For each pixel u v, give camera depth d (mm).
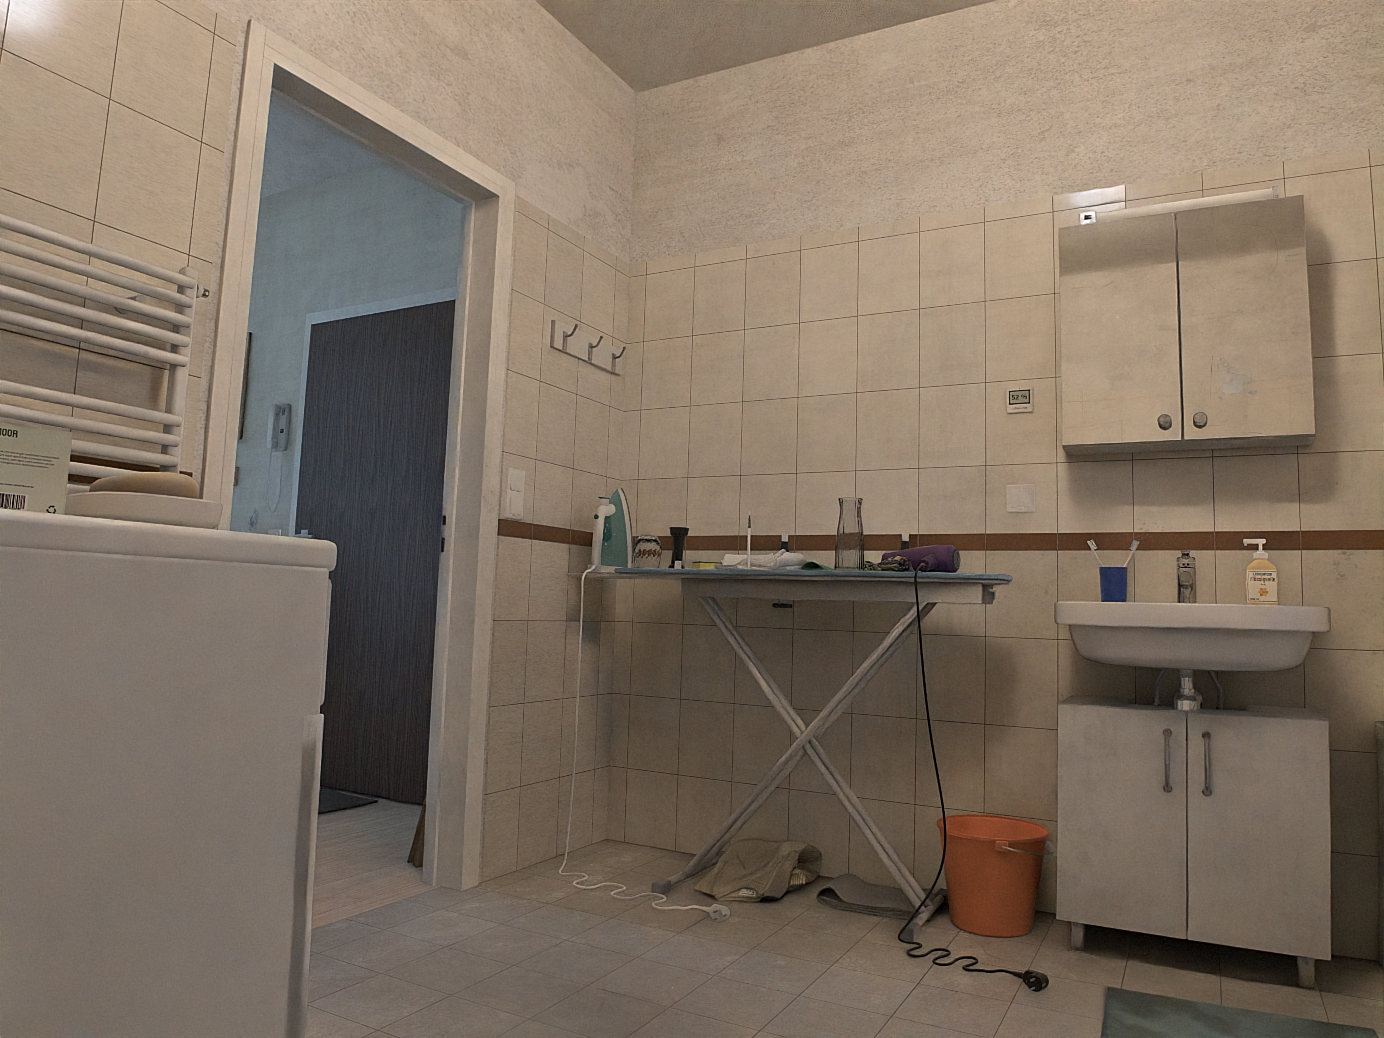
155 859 575
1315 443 2388
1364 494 2324
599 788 3231
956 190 2925
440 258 3954
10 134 1633
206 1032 600
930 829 2748
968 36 2958
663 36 3190
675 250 3397
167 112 1900
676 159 3438
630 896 2622
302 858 671
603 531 3062
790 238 3174
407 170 2638
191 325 1863
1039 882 2424
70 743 532
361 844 3056
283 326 4397
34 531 518
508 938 2253
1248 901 2073
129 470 1741
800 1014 1877
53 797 523
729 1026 1813
